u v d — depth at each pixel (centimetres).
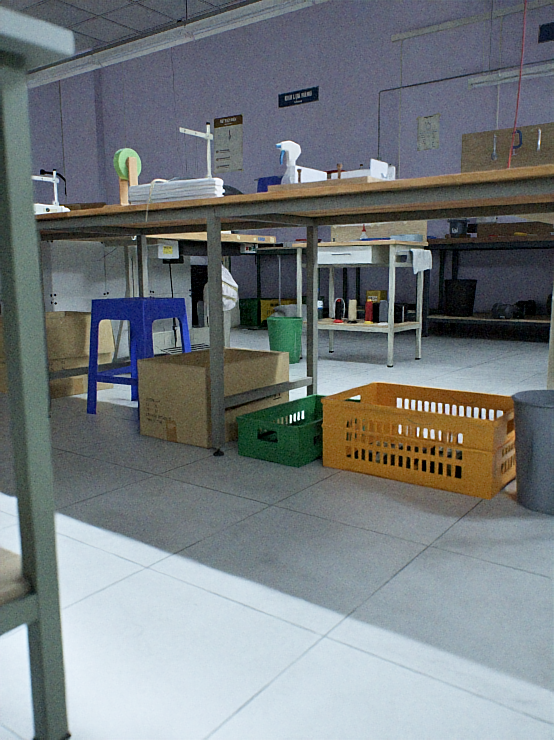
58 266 333.2
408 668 90.6
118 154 215.6
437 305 595.4
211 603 108.7
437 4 558.8
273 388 213.6
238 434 194.6
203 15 514.8
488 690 85.8
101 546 131.5
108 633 99.9
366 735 77.7
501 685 86.8
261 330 600.1
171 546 131.3
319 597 110.4
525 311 500.6
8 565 75.9
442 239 512.4
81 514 148.8
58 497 160.1
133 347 274.0
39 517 71.4
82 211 211.1
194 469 182.0
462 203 180.9
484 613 105.0
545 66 476.3
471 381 321.2
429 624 101.8
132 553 128.1
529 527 139.7
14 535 137.2
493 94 541.3
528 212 181.7
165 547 130.8
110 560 125.1
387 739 77.0
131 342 272.4
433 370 356.8
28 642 74.7
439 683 87.3
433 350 444.5
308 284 228.6
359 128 618.1
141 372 215.9
